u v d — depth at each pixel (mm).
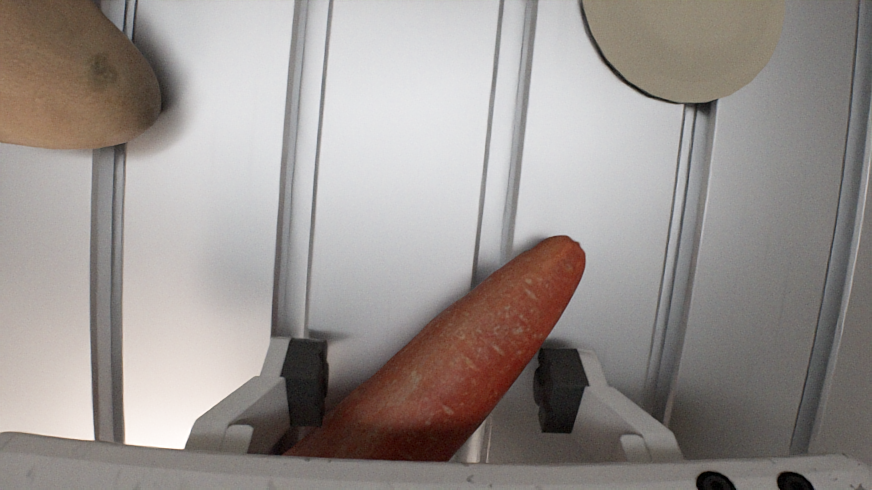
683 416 177
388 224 166
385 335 171
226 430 122
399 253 168
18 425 172
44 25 120
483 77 162
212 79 160
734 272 171
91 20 129
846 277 174
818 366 183
